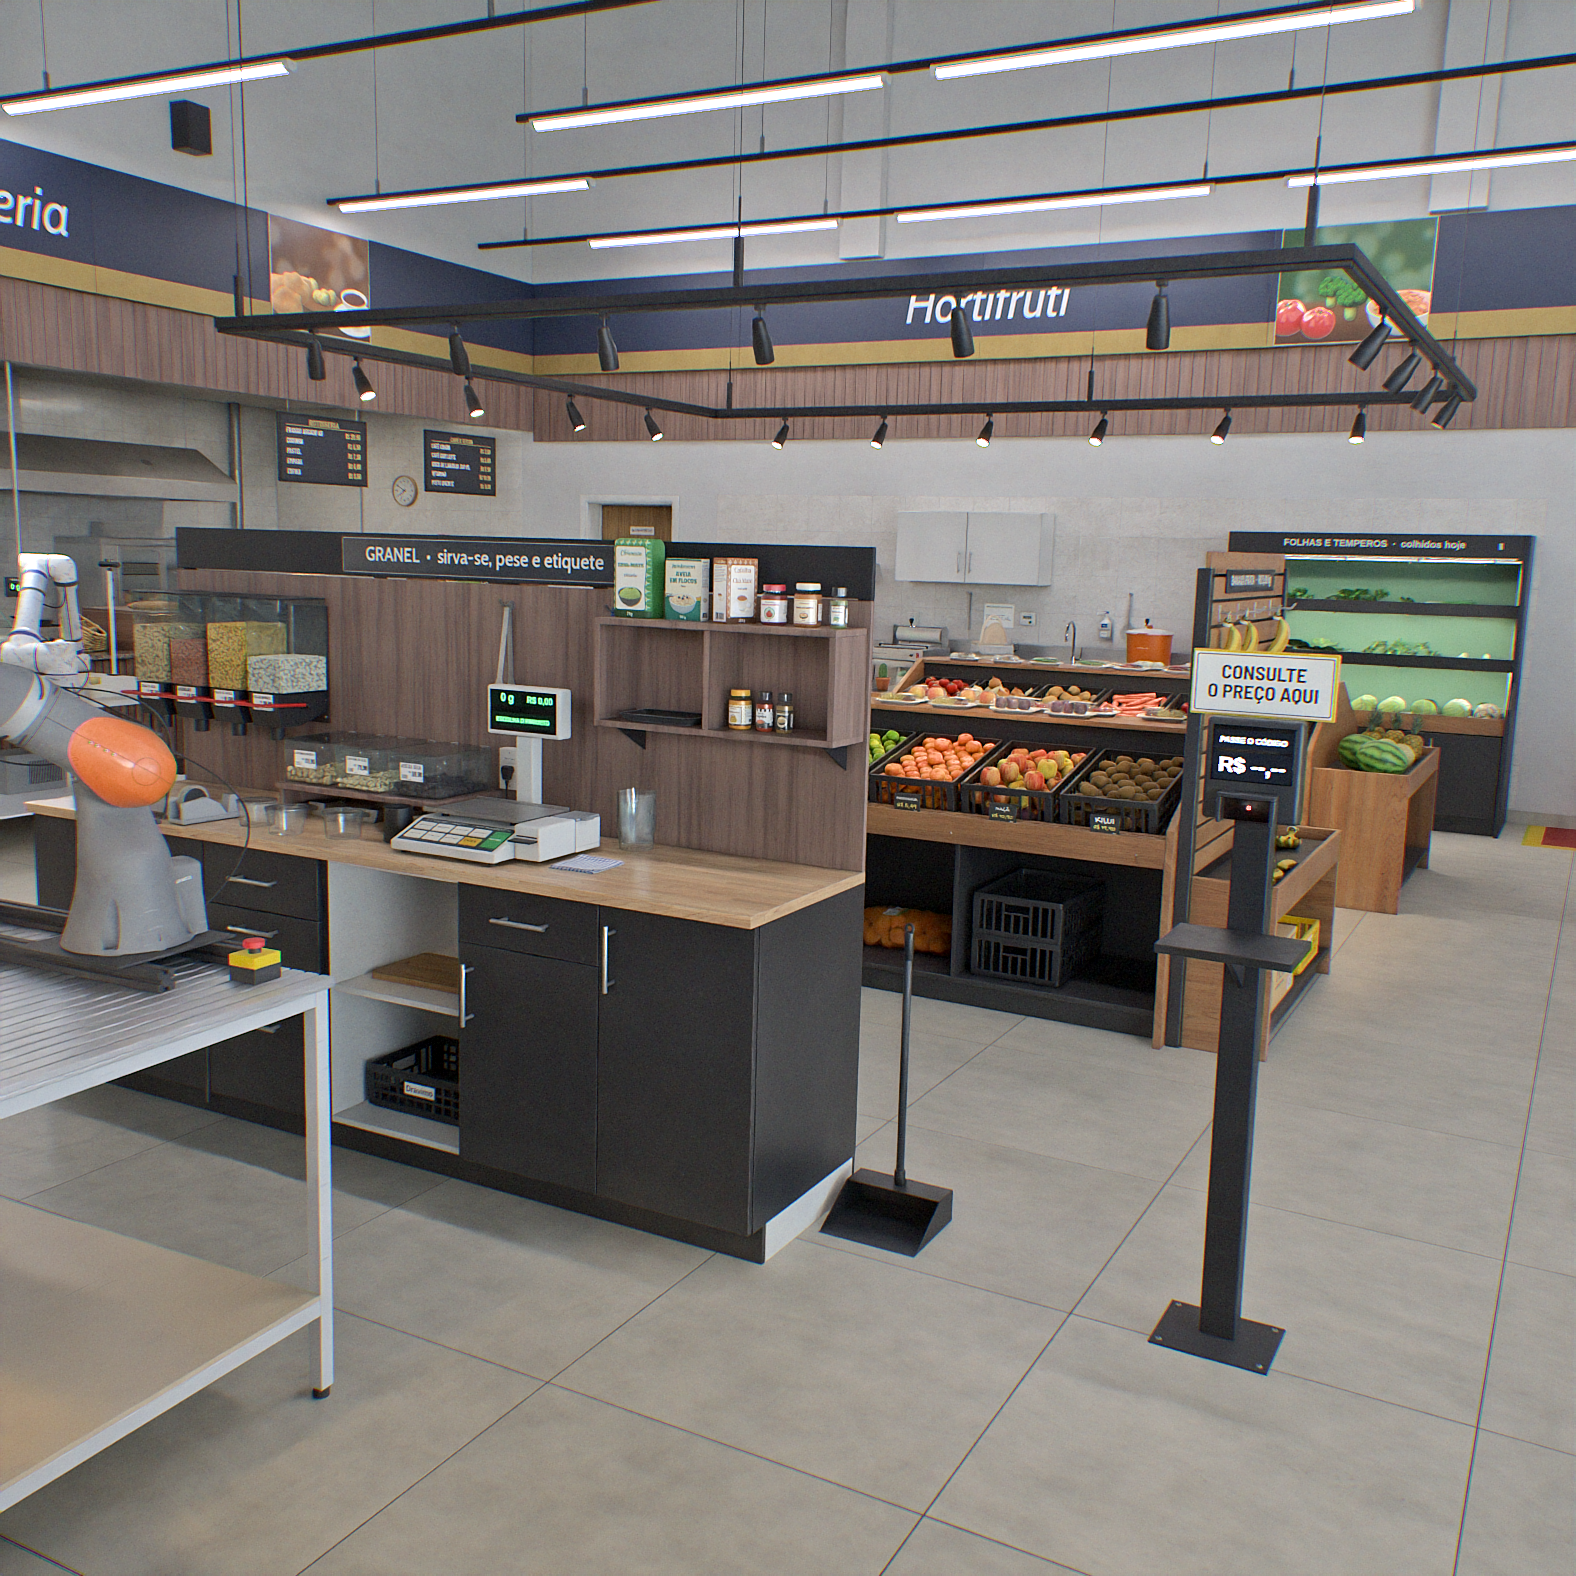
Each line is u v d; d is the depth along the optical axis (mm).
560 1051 3861
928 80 11830
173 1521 2729
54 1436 2586
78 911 2973
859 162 12055
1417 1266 3837
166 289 10399
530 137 13633
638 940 3701
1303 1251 3896
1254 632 5655
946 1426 3071
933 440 12170
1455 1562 2722
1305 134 10596
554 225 13642
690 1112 3690
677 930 3642
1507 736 9776
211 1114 4607
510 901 3879
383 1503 2787
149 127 10240
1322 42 10478
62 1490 2812
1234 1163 3377
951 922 6208
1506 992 6322
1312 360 10731
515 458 14170
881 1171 4308
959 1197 4151
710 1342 3364
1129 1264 3792
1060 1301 3594
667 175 13030
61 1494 2801
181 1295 3060
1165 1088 5051
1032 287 5448
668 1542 2697
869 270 12201
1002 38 11516
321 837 4297
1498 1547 2765
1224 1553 2716
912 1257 3792
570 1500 2806
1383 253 10395
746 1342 3368
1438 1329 3528
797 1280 3657
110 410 13900
